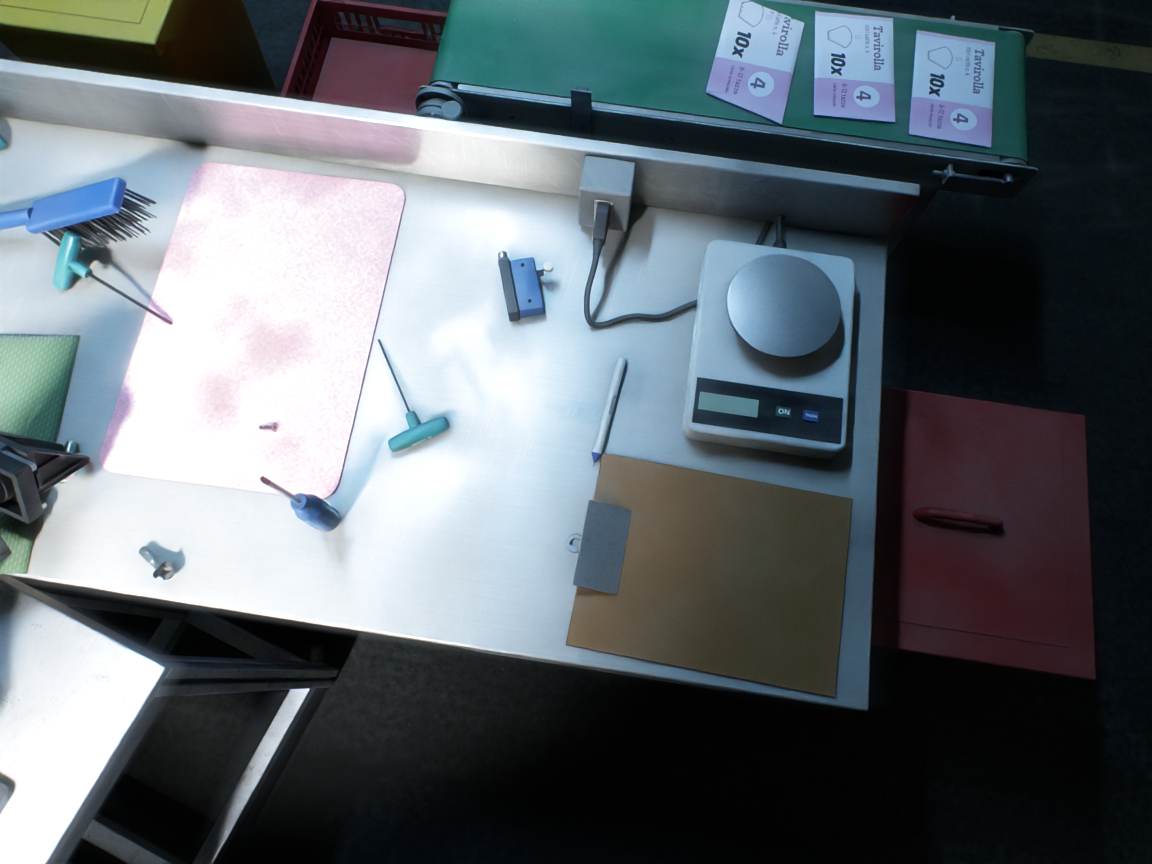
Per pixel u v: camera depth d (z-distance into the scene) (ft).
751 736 5.389
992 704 5.471
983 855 5.183
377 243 3.311
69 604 3.994
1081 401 6.164
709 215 3.384
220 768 5.290
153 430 3.050
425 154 3.277
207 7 5.258
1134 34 7.275
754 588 2.891
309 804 5.229
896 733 5.406
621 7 4.722
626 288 3.273
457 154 3.243
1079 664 3.631
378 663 5.507
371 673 5.486
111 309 3.217
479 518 2.972
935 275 6.488
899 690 5.492
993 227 6.632
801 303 2.952
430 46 6.188
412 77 6.136
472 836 5.182
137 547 2.924
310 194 3.380
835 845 5.191
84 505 2.970
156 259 3.289
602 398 3.124
